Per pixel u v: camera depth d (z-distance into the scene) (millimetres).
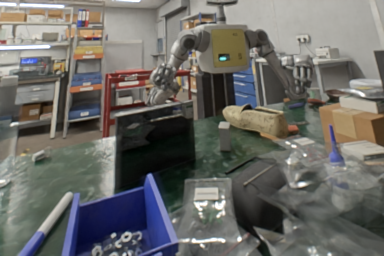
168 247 209
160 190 404
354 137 429
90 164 510
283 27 3135
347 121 442
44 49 3447
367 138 410
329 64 2132
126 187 417
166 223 236
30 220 344
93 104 3158
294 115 798
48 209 367
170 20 7647
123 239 268
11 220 346
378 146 378
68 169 492
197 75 1346
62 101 3328
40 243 294
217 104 1273
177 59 1148
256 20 3661
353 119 433
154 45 9177
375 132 402
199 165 484
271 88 2800
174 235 220
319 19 2645
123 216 321
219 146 573
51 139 2648
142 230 311
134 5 8666
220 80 1316
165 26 8000
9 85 482
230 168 467
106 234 304
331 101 967
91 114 2873
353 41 2287
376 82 1107
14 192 417
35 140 2639
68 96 2774
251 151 538
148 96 1147
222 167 472
